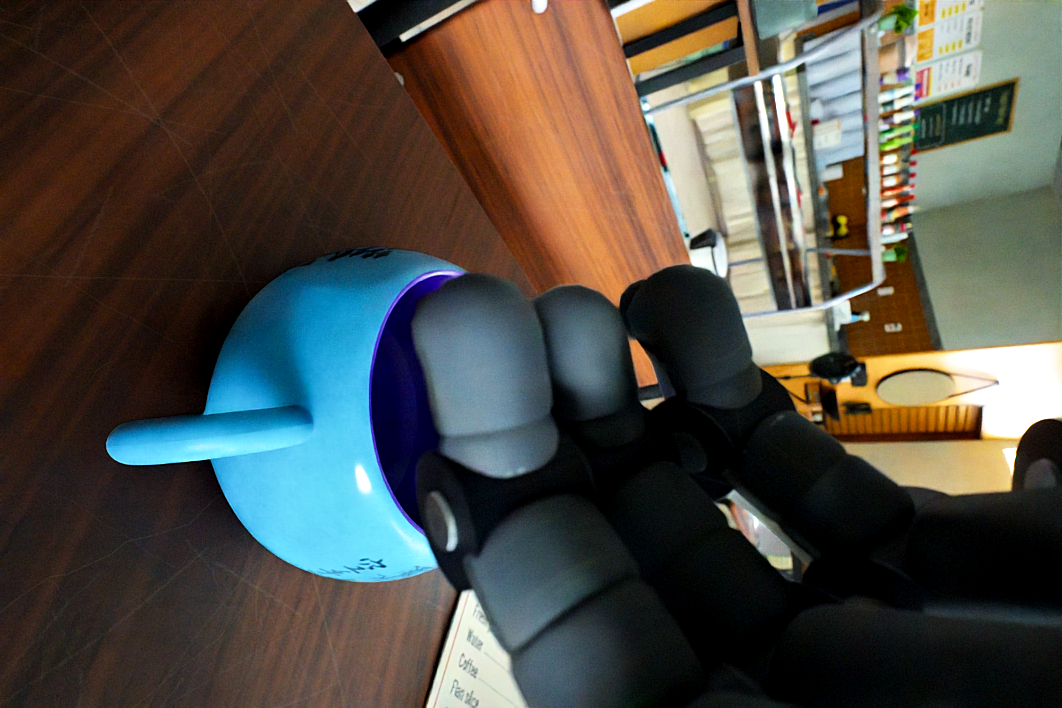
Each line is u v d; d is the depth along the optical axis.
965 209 6.080
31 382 0.138
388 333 0.232
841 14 5.014
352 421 0.141
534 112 0.384
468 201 0.318
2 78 0.141
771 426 0.059
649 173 0.413
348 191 0.236
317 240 0.218
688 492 0.054
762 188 3.304
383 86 0.264
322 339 0.146
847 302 5.422
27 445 0.136
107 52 0.162
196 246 0.177
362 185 0.244
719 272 3.296
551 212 0.444
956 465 6.150
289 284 0.162
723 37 3.069
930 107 5.446
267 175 0.202
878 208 3.436
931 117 5.514
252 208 0.195
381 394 0.230
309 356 0.145
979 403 5.721
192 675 0.163
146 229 0.164
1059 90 5.147
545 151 0.405
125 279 0.158
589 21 0.341
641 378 0.594
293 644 0.191
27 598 0.134
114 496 0.150
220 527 0.173
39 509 0.137
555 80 0.368
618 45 0.351
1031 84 5.151
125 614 0.150
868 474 0.055
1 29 0.142
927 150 5.759
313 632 0.198
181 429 0.120
